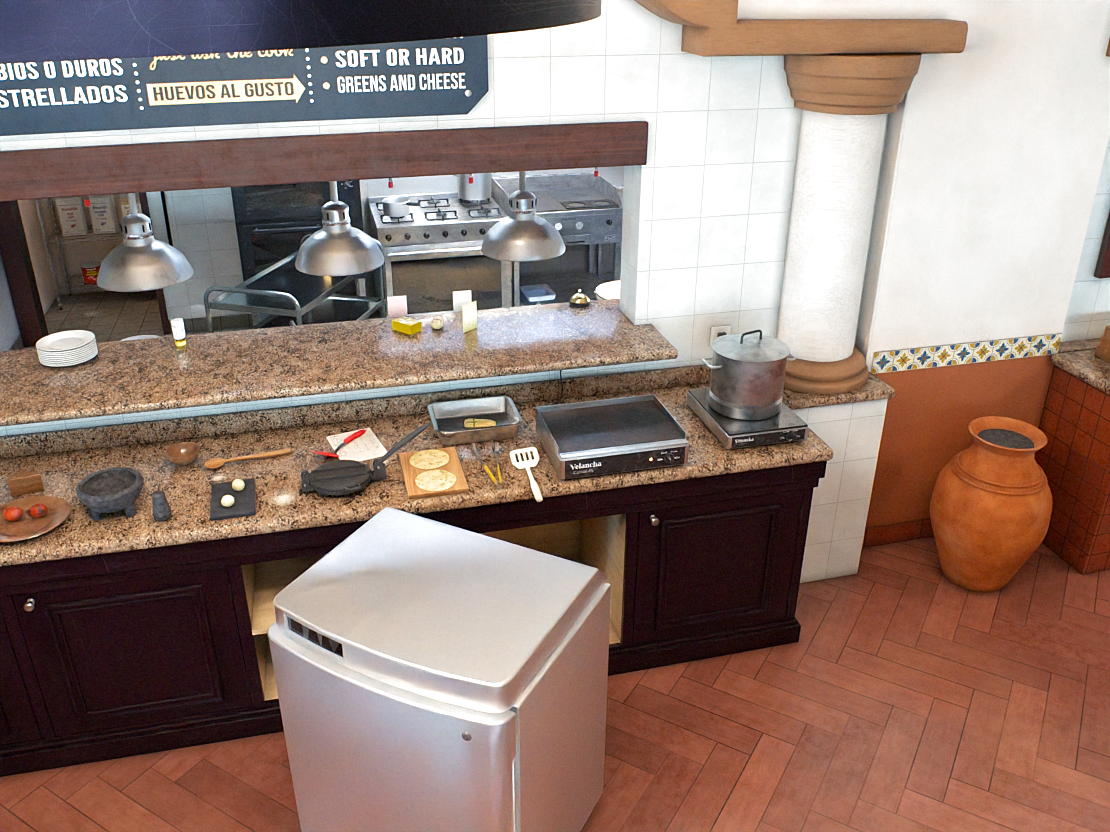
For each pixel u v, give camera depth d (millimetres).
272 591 3378
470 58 3120
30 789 3113
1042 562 4306
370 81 3074
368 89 3083
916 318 3956
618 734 3362
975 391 4204
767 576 3639
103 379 3274
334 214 3338
